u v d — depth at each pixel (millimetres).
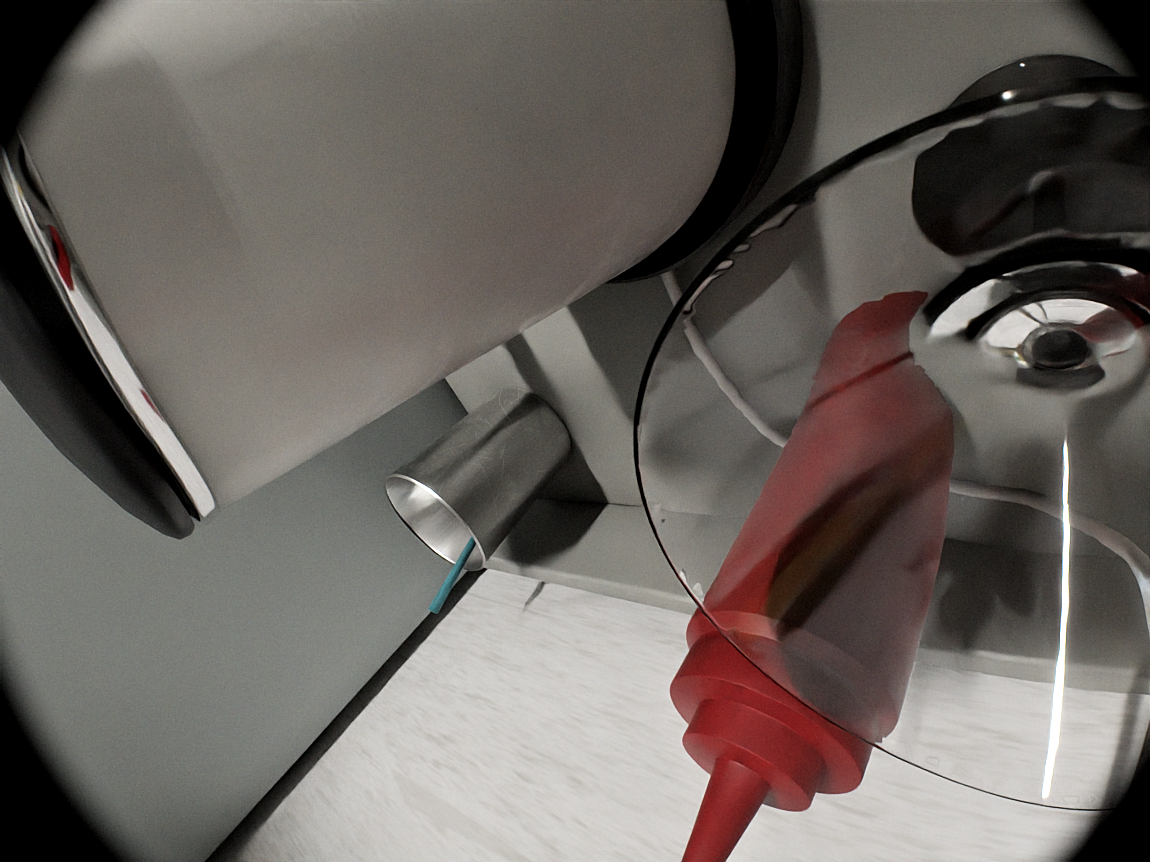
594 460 398
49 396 76
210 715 318
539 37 109
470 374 419
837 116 187
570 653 352
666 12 136
